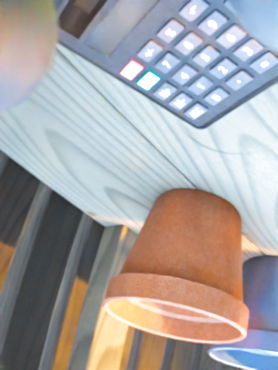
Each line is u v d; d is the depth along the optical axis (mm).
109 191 361
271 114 255
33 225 411
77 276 444
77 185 358
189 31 190
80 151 312
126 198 368
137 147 300
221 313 295
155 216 331
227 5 172
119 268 403
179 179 331
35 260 396
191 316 378
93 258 467
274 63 199
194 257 306
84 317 380
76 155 317
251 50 194
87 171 336
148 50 199
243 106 252
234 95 224
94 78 241
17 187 382
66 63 231
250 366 466
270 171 308
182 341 593
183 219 321
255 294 409
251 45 191
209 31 186
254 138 277
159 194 355
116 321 392
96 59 208
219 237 326
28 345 376
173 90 223
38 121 282
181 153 301
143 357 523
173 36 190
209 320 375
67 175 345
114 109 266
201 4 172
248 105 251
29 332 380
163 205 334
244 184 327
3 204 366
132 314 358
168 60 204
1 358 347
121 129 283
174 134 283
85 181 351
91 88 249
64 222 434
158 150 304
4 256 364
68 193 373
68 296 433
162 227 319
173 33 188
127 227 417
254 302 404
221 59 203
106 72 216
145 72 214
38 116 277
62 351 413
